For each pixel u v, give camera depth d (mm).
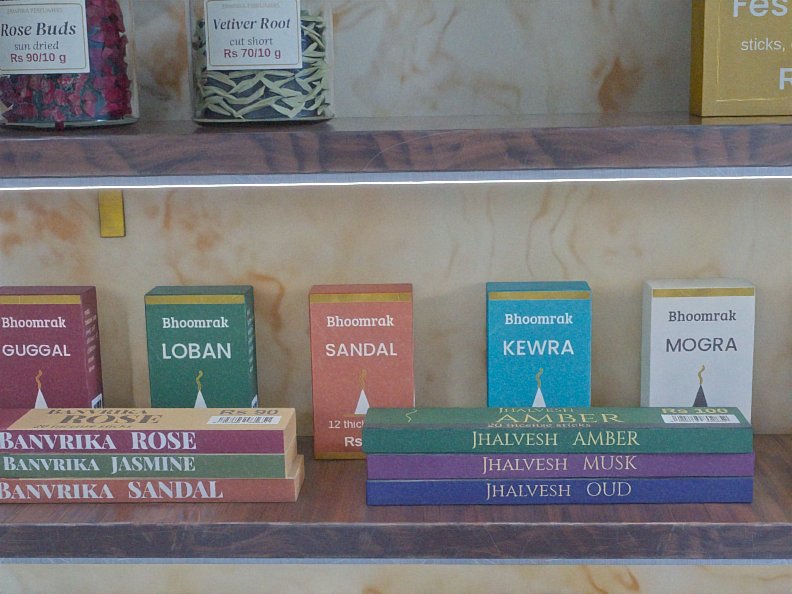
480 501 757
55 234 887
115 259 888
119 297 894
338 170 690
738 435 740
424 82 851
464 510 749
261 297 888
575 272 872
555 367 830
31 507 769
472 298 880
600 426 747
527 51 843
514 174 693
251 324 851
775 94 750
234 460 763
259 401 904
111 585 940
